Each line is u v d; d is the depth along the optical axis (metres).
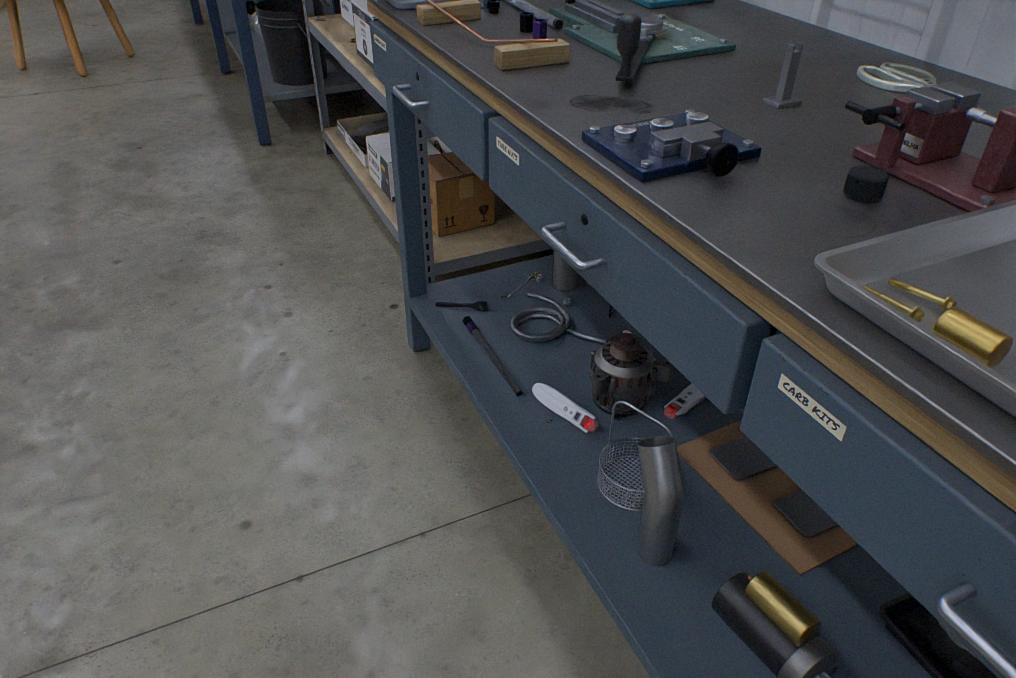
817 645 1.086
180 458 1.750
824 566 1.304
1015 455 0.484
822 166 0.843
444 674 1.332
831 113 0.977
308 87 3.239
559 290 2.002
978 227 0.691
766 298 0.680
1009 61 1.072
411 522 1.602
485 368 1.735
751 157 0.857
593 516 1.388
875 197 0.768
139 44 4.428
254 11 4.150
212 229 2.635
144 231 2.620
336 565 1.514
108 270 2.412
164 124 3.423
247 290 2.324
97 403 1.902
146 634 1.392
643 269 0.826
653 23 1.206
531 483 1.454
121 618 1.419
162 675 1.329
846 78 1.091
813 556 1.313
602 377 1.531
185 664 1.346
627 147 0.854
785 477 1.461
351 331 2.155
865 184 0.761
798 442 0.665
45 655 1.360
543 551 1.544
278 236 2.599
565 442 1.542
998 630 0.526
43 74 3.971
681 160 0.825
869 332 0.590
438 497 1.659
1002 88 1.056
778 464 0.698
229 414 1.871
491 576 1.495
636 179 0.814
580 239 0.942
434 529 1.587
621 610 1.232
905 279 0.651
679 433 1.566
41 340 2.112
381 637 1.388
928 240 0.669
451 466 1.733
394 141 1.726
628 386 1.549
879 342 0.580
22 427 1.831
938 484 0.541
